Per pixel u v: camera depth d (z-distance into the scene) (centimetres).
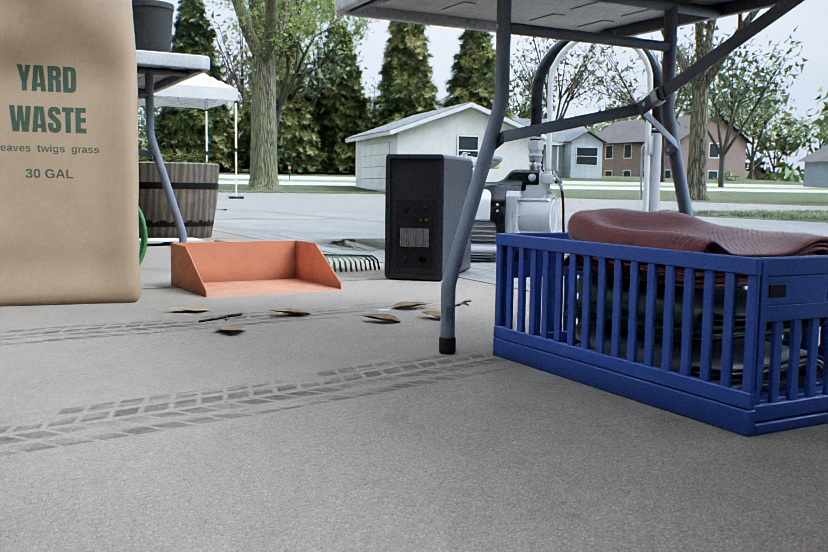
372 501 87.3
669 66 183.7
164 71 304.5
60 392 130.4
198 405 124.0
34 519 81.3
